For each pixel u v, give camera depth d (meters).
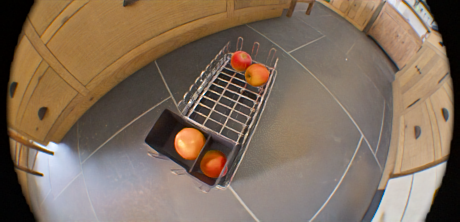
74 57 0.204
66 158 0.274
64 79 0.205
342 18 1.253
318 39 0.711
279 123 0.417
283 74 0.519
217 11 0.492
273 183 0.330
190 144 0.251
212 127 0.393
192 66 0.523
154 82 0.482
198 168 0.296
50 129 0.199
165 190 0.308
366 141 0.381
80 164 0.287
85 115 0.395
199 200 0.304
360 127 0.413
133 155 0.346
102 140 0.354
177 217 0.273
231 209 0.295
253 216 0.286
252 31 0.670
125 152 0.347
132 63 0.468
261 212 0.290
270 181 0.333
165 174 0.331
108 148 0.344
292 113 0.436
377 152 0.350
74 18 0.122
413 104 0.223
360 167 0.330
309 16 0.935
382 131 0.400
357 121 0.427
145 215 0.260
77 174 0.261
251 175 0.342
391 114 0.457
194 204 0.297
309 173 0.340
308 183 0.325
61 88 0.206
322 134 0.400
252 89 0.462
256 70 0.361
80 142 0.331
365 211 0.231
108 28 0.252
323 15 1.063
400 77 0.446
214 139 0.304
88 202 0.220
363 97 0.497
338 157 0.358
